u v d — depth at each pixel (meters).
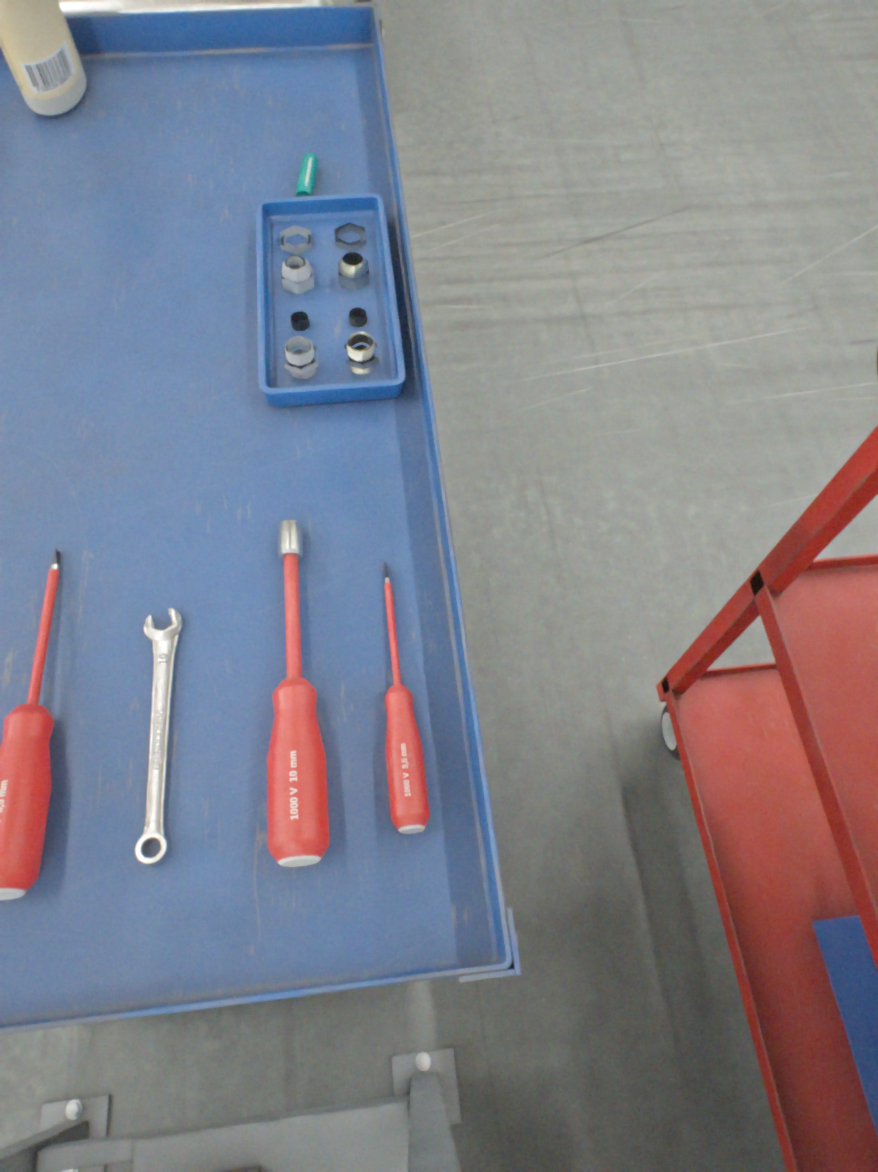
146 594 0.490
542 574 1.479
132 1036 1.123
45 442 0.540
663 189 1.989
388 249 0.606
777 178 2.019
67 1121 1.072
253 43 0.748
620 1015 1.150
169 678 0.460
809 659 0.852
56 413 0.552
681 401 1.677
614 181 1.998
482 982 1.166
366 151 0.690
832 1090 0.978
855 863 0.742
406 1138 0.922
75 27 0.718
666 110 2.138
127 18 0.716
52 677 0.464
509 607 1.446
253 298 0.606
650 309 1.798
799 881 1.090
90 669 0.467
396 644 0.471
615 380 1.699
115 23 0.719
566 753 1.325
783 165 2.044
